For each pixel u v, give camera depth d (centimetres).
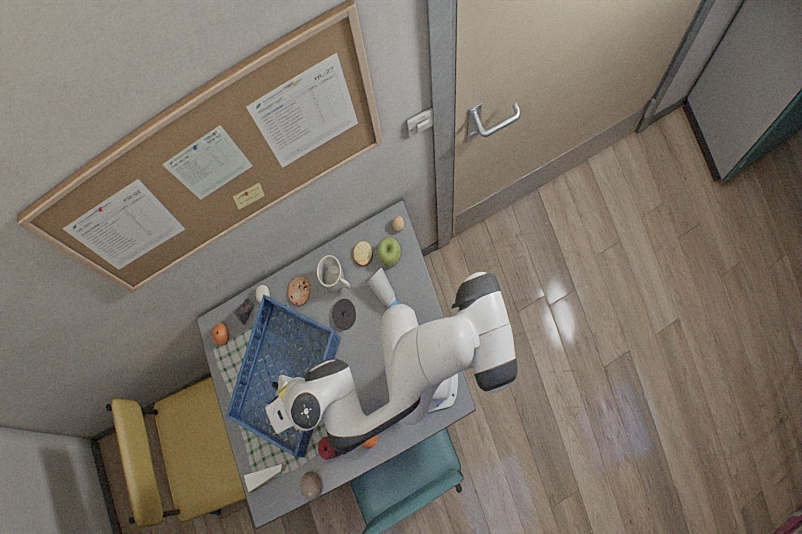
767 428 253.9
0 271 127.8
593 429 263.3
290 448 198.6
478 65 163.6
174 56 106.0
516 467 263.5
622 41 192.8
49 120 100.4
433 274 283.3
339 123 151.8
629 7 174.4
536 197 285.9
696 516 250.4
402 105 162.6
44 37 85.2
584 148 269.4
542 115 214.2
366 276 210.6
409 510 188.9
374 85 148.1
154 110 115.1
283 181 162.5
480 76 169.3
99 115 107.3
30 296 144.3
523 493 261.0
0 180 104.4
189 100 116.3
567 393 267.6
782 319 262.8
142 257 157.0
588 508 256.8
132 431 207.0
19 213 115.8
